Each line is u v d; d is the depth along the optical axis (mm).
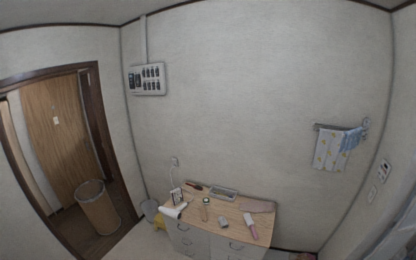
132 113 1604
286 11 767
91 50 1100
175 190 1245
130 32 1276
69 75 1793
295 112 965
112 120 1456
